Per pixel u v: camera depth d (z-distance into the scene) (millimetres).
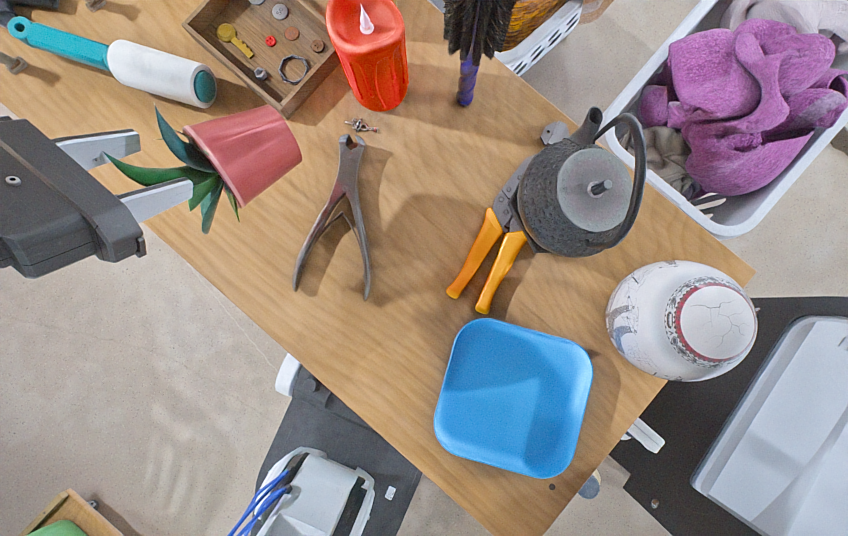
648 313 376
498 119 523
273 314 503
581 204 421
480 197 515
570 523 1304
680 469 877
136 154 517
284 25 524
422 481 1311
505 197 501
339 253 509
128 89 523
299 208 513
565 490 489
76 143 303
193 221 511
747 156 926
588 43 1422
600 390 498
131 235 287
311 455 744
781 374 836
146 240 1365
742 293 362
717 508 751
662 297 371
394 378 498
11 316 1345
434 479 490
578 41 1422
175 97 491
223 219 512
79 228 269
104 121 520
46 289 1351
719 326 344
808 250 1372
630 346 400
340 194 496
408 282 507
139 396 1327
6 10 511
